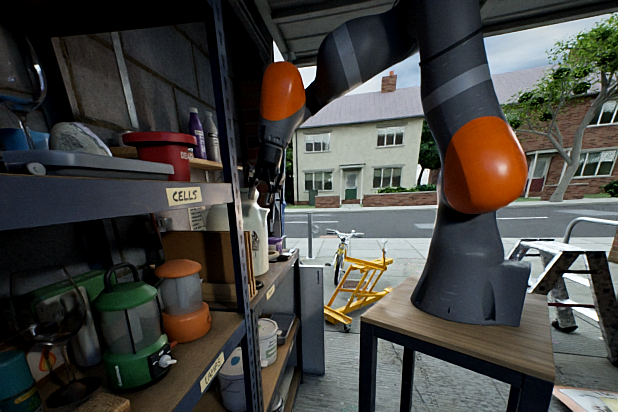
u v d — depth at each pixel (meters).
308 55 1.946
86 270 0.773
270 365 1.196
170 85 1.114
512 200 0.625
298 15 1.448
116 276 0.815
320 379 1.769
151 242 0.958
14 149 0.554
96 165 0.343
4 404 0.379
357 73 0.692
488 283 0.698
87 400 0.474
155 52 1.036
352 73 0.691
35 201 0.246
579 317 2.512
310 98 0.821
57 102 0.694
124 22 0.611
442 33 0.592
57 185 0.262
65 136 0.497
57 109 0.697
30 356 0.493
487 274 0.694
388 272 3.837
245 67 1.685
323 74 0.715
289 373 1.629
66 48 0.730
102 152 0.531
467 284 0.704
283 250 1.500
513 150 0.590
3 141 0.555
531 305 0.804
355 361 1.937
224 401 0.970
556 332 2.281
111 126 0.848
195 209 1.281
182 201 0.444
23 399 0.392
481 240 0.700
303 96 0.767
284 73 0.721
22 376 0.389
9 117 0.614
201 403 1.009
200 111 1.326
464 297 0.707
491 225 0.728
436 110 0.664
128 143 0.558
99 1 0.585
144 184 0.365
